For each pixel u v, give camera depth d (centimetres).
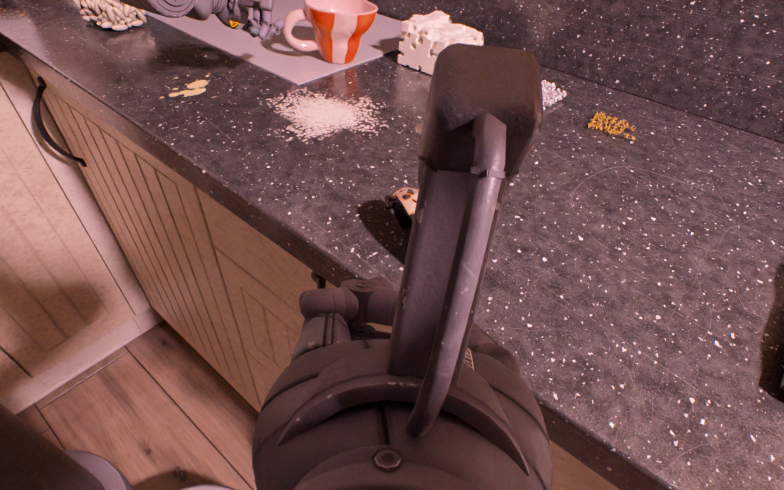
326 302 11.9
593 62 67.5
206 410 113.3
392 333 6.3
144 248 85.2
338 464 5.4
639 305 33.1
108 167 70.5
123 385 116.3
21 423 22.3
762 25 53.3
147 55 60.8
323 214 37.9
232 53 63.7
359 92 57.9
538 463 6.7
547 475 6.8
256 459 6.9
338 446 6.0
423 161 5.7
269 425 7.1
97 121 61.2
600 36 65.0
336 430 6.2
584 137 53.9
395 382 6.2
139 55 60.6
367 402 6.2
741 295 35.0
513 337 29.7
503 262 35.3
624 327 31.3
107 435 106.4
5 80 69.2
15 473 20.0
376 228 37.1
